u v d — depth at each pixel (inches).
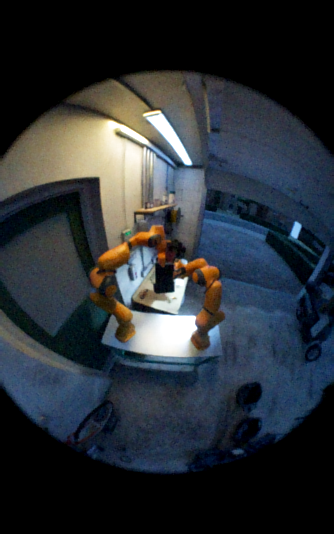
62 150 6.05
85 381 21.15
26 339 8.50
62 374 13.33
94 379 26.05
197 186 66.25
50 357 13.87
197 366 50.33
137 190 34.00
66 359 20.28
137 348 33.22
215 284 25.65
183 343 35.77
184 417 25.92
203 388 40.17
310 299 50.48
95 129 7.84
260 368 42.57
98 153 13.47
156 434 15.97
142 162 29.25
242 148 14.41
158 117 10.15
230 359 52.96
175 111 8.41
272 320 71.91
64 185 13.22
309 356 28.57
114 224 29.48
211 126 9.34
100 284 19.11
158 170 41.94
